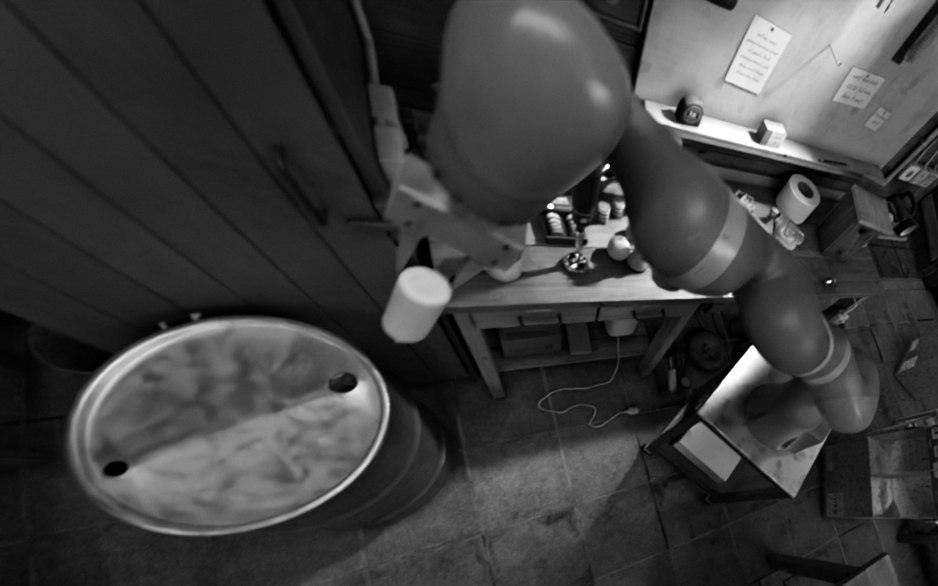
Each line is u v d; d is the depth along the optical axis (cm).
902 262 353.9
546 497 154.9
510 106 24.9
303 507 70.6
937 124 142.4
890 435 198.9
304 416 75.4
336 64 50.6
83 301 60.5
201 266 62.9
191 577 101.5
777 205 146.1
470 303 83.1
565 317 104.2
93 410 60.6
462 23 23.0
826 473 228.8
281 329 76.8
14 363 90.9
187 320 68.8
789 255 56.6
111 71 36.7
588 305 99.2
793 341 53.5
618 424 178.2
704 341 209.6
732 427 115.9
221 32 37.5
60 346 89.2
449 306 80.8
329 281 76.6
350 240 68.9
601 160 31.3
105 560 94.0
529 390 162.4
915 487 196.8
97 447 59.9
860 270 164.2
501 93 24.3
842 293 153.2
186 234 56.7
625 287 103.9
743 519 198.4
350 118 52.8
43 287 55.5
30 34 32.0
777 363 56.9
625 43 84.8
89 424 60.0
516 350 143.1
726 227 39.9
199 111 43.0
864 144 138.3
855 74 108.0
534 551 147.7
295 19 39.9
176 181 49.2
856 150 140.3
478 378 153.6
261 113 45.7
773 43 92.4
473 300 83.5
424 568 129.4
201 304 70.6
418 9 67.4
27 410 92.8
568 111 25.7
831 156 136.0
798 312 52.7
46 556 88.7
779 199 144.6
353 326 93.3
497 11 21.7
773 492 128.2
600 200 107.1
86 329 66.0
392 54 72.5
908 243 370.0
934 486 170.0
